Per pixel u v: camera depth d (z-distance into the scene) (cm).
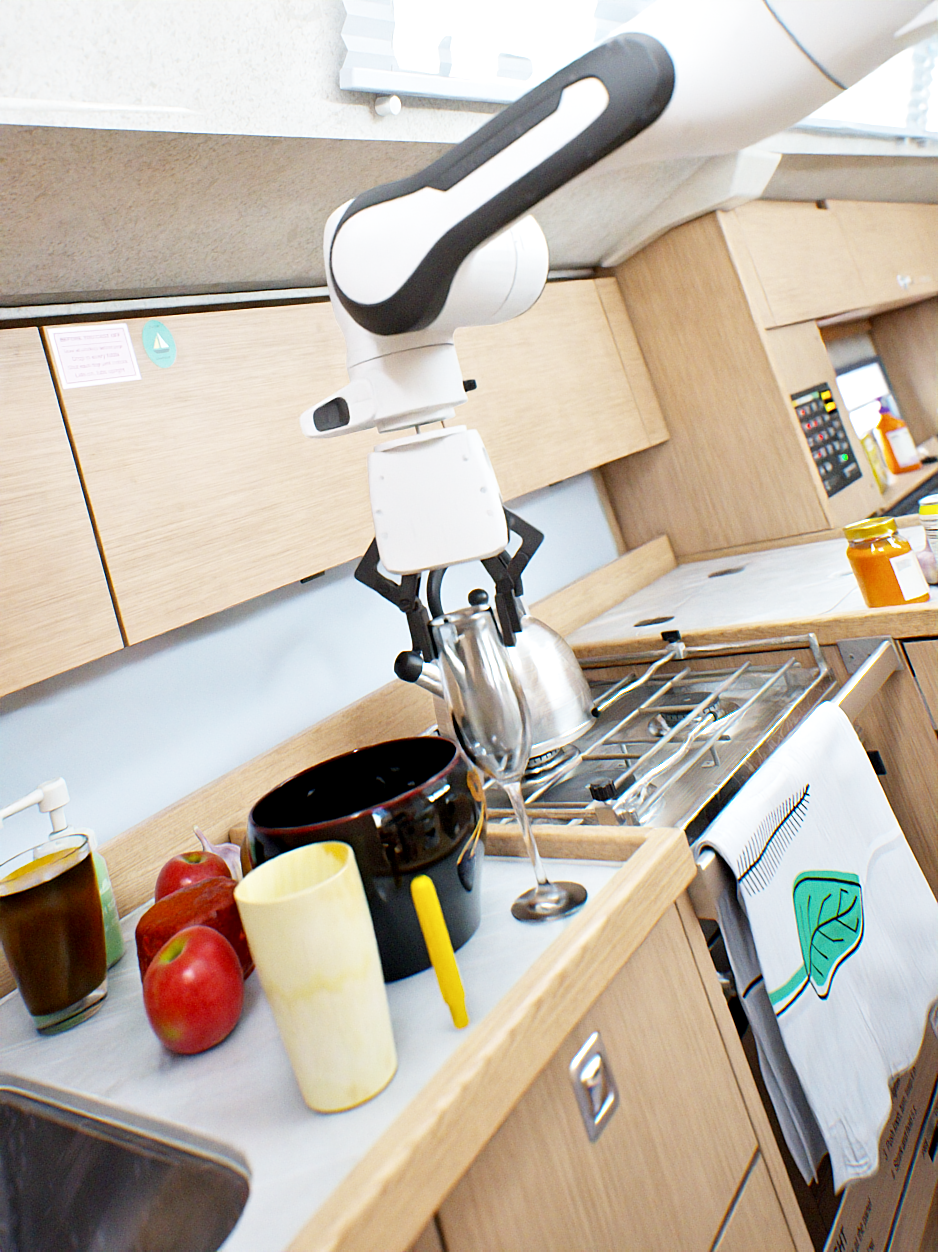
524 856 83.1
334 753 122.6
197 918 76.5
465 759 76.0
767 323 188.1
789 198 226.9
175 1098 64.9
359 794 86.0
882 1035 85.2
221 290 125.9
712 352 188.5
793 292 203.6
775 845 83.3
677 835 75.0
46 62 76.5
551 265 184.1
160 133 86.3
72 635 94.7
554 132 58.1
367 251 64.1
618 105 56.2
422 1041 62.2
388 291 63.9
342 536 123.9
